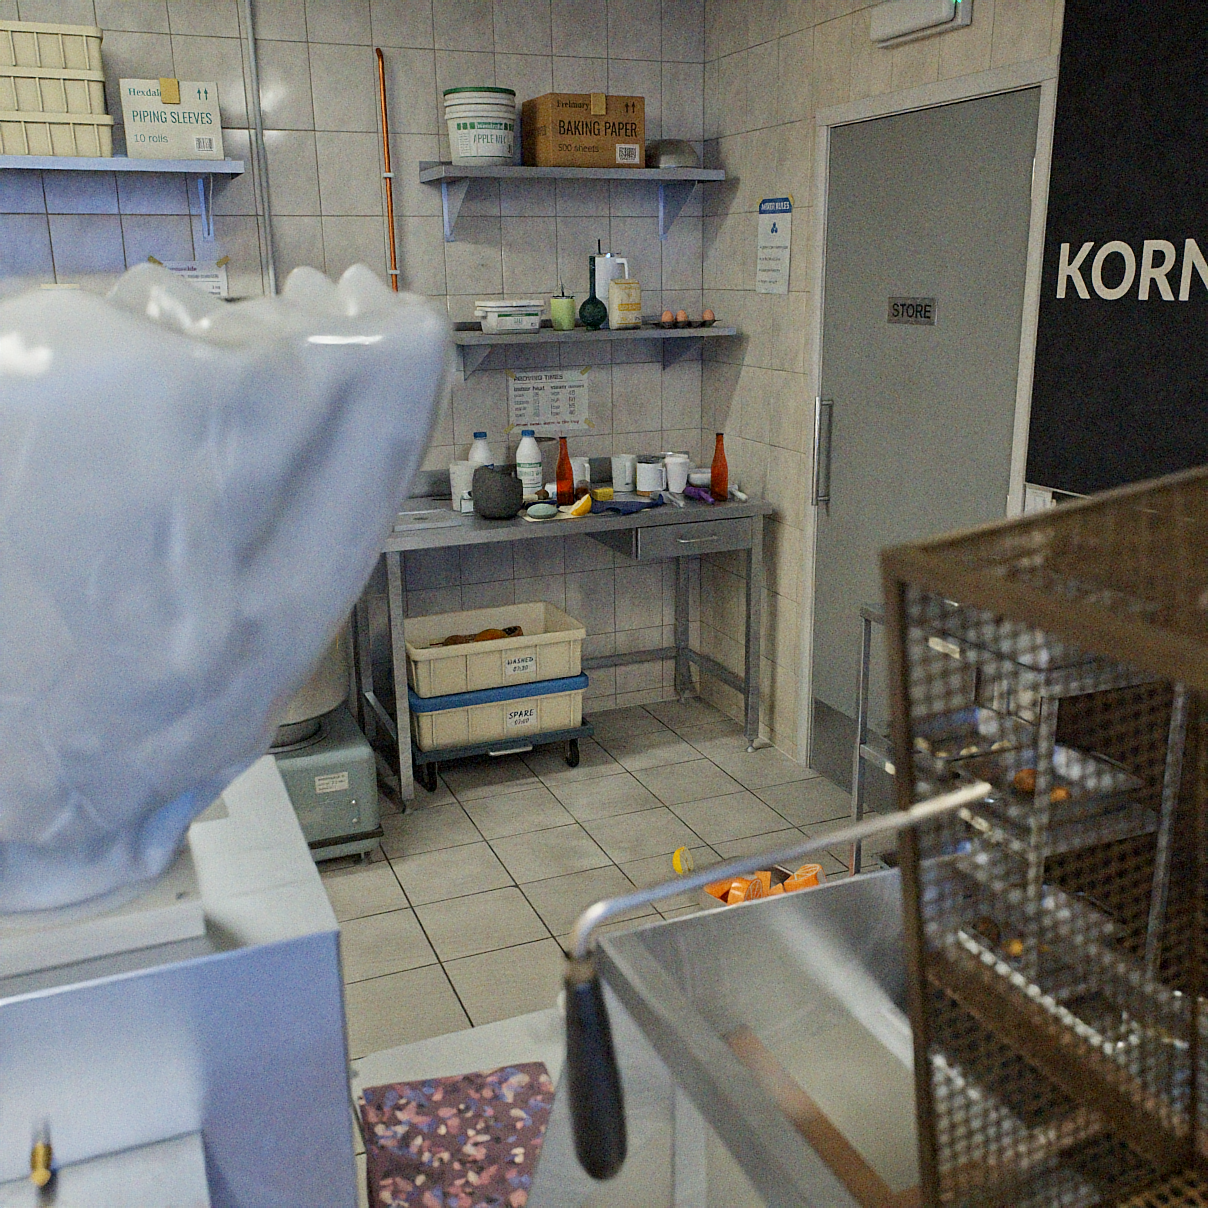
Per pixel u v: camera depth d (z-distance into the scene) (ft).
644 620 15.618
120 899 2.878
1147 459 8.710
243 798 3.662
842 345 12.203
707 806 12.855
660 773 13.705
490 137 12.619
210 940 2.891
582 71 13.655
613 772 13.750
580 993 1.907
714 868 1.954
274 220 12.816
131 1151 2.855
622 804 12.932
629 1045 3.100
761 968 3.203
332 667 11.250
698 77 14.175
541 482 13.740
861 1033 3.313
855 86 11.524
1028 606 1.631
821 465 12.809
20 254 12.024
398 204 13.247
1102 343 8.975
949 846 10.150
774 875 11.087
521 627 14.455
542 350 14.248
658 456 14.180
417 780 13.620
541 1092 4.705
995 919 9.267
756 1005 3.227
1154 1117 2.754
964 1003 3.195
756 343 13.764
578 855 11.832
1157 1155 2.543
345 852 11.465
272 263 12.822
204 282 12.683
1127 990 2.385
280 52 12.463
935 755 2.055
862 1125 2.991
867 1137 2.952
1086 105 8.875
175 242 12.513
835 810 12.720
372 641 14.314
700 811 12.740
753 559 13.619
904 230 11.089
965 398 10.567
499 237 13.744
